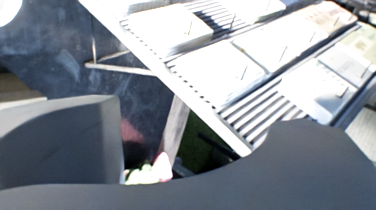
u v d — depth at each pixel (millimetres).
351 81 374
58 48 550
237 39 393
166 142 916
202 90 290
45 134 80
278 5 484
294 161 58
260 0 475
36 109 84
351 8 1161
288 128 82
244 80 305
